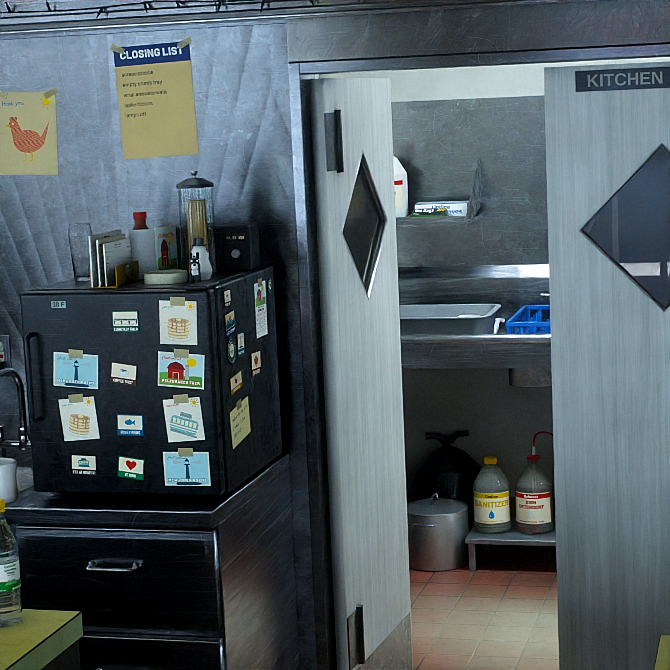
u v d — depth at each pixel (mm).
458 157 6693
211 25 4121
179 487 3734
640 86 3921
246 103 4137
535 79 6567
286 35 4084
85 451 3781
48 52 4253
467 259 6747
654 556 4086
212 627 3714
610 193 3980
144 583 3736
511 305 6697
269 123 4129
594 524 4113
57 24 3886
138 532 3725
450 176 6713
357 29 4025
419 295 6790
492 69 6605
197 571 3698
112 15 3711
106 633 3809
